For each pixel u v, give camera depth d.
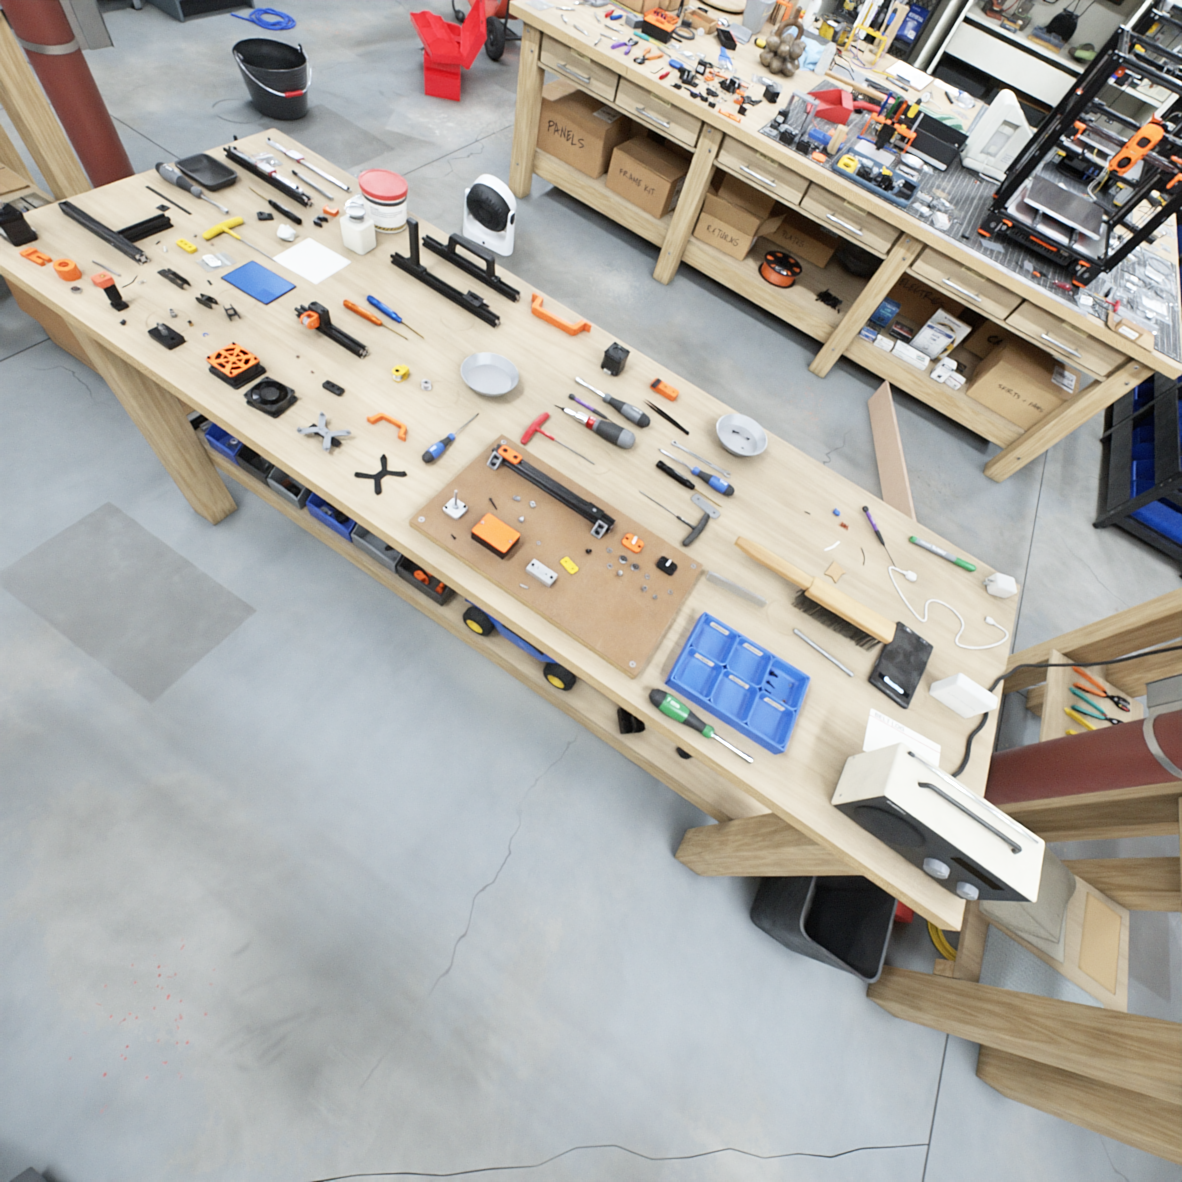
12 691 1.428
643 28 2.480
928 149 2.427
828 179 2.193
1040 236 2.108
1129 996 1.658
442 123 3.210
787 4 2.803
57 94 1.071
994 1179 1.374
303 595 1.709
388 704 1.609
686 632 0.920
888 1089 1.417
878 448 2.603
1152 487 2.644
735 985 1.456
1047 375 2.481
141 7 3.107
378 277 1.175
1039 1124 1.451
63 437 1.791
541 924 1.429
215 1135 1.134
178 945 1.261
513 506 0.946
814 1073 1.400
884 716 0.923
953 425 2.854
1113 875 1.466
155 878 1.310
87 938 1.235
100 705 1.455
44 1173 1.064
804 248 2.885
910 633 1.005
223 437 1.566
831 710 0.908
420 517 0.897
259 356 1.007
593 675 0.850
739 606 0.968
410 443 0.986
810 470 1.173
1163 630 1.608
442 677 1.679
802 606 0.997
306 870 1.379
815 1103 1.371
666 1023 1.385
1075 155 2.672
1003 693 2.095
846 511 1.137
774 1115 1.343
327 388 0.997
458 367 1.099
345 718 1.566
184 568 1.672
